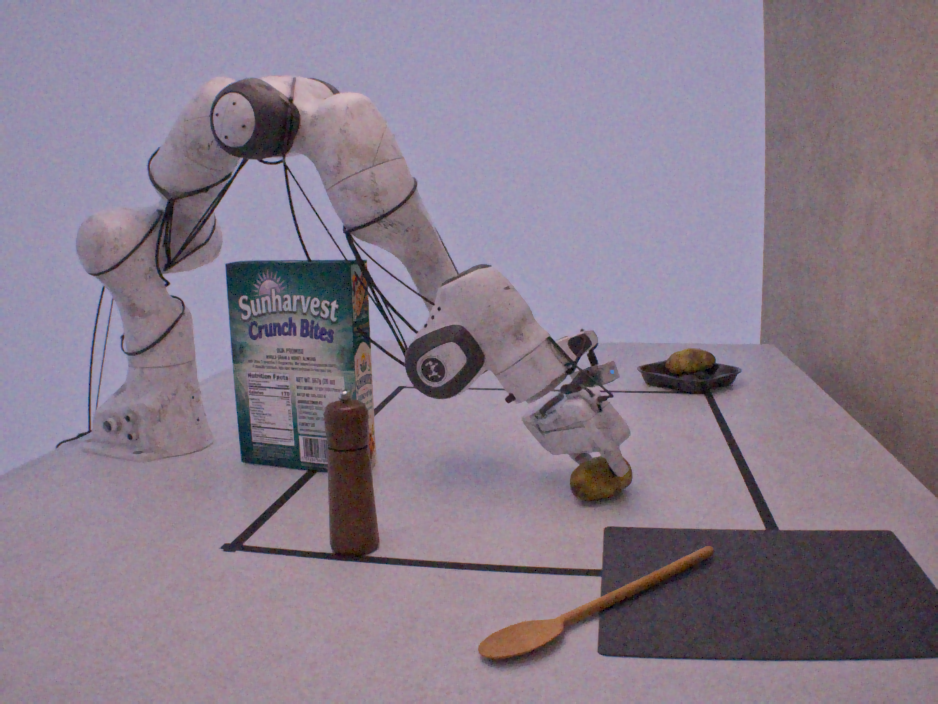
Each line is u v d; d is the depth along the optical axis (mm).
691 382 1462
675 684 574
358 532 814
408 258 1048
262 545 845
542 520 907
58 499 967
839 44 1617
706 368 1583
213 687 575
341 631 667
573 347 964
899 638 603
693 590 719
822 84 1783
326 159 931
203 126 994
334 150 922
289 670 604
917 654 576
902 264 1294
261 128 902
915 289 1233
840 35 1604
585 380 985
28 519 896
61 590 721
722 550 802
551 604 710
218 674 594
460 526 895
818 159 1856
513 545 841
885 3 1300
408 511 942
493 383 1605
